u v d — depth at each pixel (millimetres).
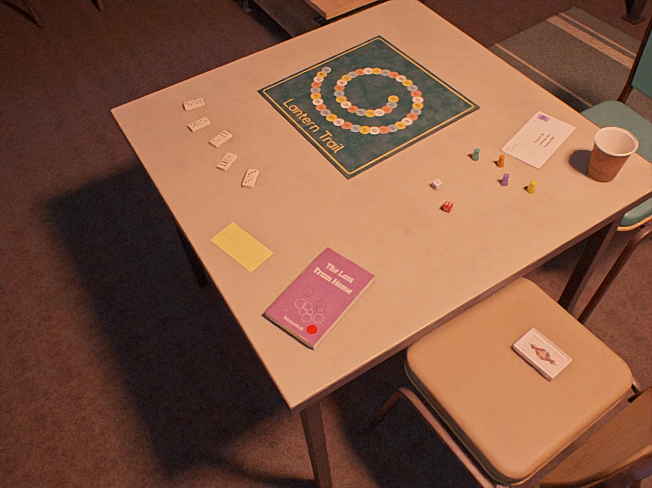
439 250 1093
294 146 1290
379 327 998
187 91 1432
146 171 1266
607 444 911
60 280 2014
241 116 1363
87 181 2308
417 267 1072
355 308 1024
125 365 1800
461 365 1209
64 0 3188
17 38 2976
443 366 1210
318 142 1289
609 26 2769
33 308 1948
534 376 1186
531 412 1141
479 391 1173
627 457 759
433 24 1558
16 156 2421
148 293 1962
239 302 1044
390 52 1484
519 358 1212
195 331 1862
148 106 1403
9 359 1833
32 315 1931
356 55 1483
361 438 1623
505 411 1145
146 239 2108
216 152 1291
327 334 991
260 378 1750
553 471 1017
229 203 1194
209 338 1843
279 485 1556
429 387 1189
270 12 2750
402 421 1647
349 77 1428
